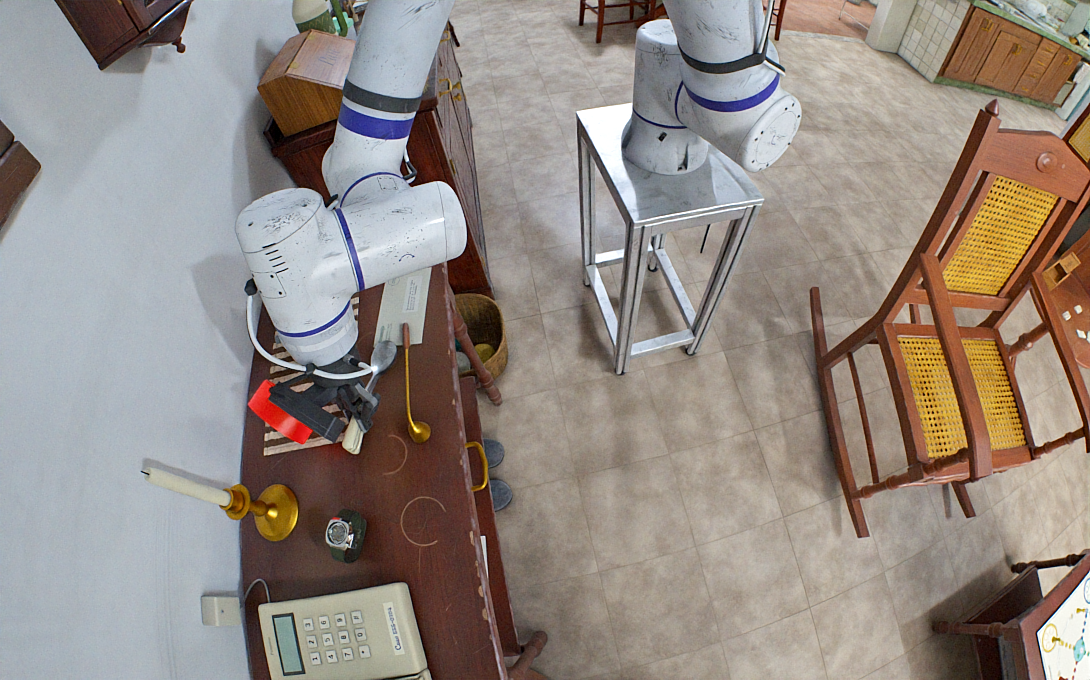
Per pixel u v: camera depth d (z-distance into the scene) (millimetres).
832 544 1171
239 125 719
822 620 1068
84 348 333
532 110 2209
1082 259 1388
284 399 478
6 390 211
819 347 1416
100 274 367
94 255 355
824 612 1078
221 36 612
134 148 419
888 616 1041
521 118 2176
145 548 367
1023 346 1106
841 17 3099
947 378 952
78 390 316
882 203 1830
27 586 182
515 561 1212
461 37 2790
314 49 801
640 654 1073
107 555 303
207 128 607
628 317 1131
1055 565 820
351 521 548
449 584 530
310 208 368
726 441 1349
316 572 534
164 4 335
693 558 1192
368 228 420
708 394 1425
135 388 417
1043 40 1896
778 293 1596
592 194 1218
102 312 369
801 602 1101
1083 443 1183
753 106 560
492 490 1261
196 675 362
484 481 672
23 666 142
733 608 1115
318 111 812
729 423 1375
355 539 536
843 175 1921
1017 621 669
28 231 244
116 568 309
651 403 1420
